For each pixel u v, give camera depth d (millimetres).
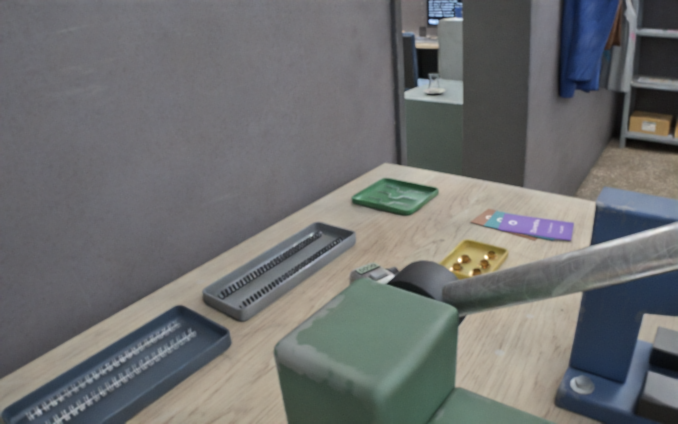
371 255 709
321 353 206
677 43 3526
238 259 722
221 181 753
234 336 559
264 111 797
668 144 3721
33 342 552
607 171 3270
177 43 642
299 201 909
